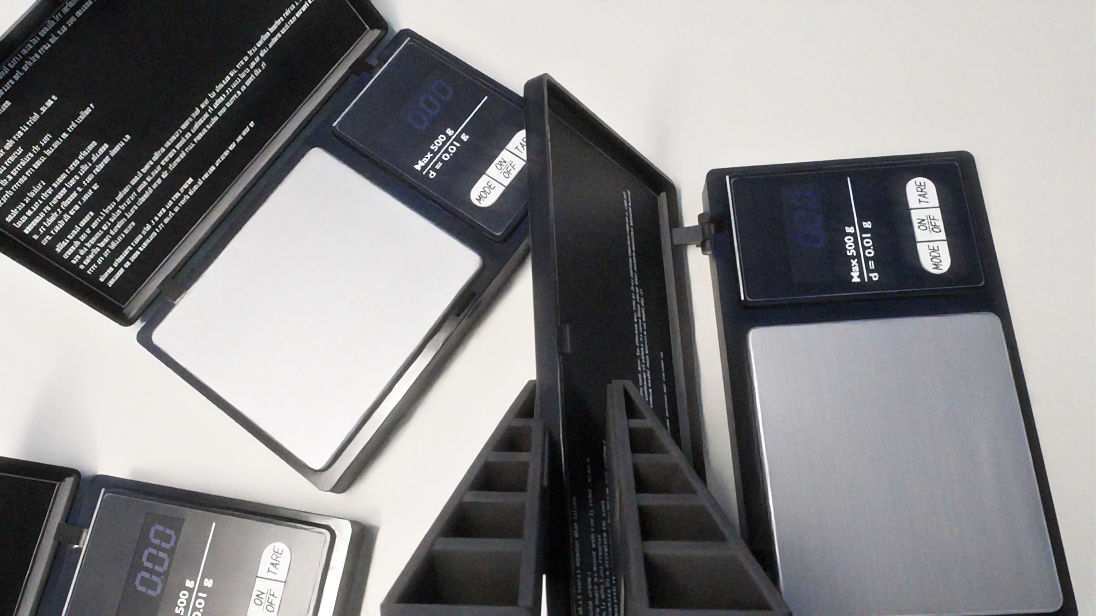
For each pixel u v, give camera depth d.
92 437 0.233
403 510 0.220
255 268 0.227
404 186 0.234
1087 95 0.240
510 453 0.146
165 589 0.204
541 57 0.258
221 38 0.230
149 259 0.238
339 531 0.207
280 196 0.233
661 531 0.135
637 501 0.133
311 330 0.220
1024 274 0.225
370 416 0.215
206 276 0.227
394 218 0.228
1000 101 0.241
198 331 0.223
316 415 0.213
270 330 0.221
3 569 0.212
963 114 0.241
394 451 0.225
